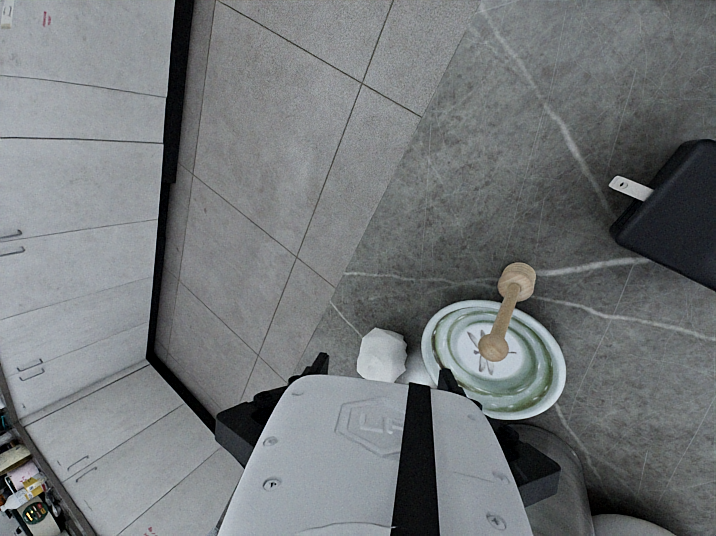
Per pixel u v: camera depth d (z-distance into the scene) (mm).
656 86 164
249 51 1362
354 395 152
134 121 1520
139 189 1729
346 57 1158
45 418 2102
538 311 225
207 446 2353
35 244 1505
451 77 209
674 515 219
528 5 180
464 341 251
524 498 138
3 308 1563
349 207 1339
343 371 344
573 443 241
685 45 154
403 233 259
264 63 1342
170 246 2145
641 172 177
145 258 2033
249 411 170
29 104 1201
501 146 206
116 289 2011
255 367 2067
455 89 210
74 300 1837
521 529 93
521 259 220
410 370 297
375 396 153
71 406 2212
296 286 1648
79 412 2204
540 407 221
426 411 138
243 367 2139
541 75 186
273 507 91
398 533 73
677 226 155
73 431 2112
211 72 1504
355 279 298
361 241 282
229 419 162
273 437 121
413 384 168
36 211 1427
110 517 1874
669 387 200
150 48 1389
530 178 204
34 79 1169
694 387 193
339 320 325
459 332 250
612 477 234
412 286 269
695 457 203
